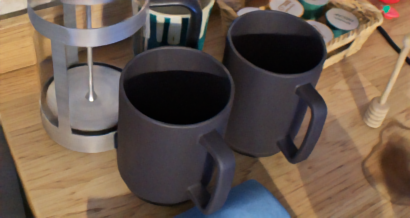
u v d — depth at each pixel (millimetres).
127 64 375
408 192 359
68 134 434
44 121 460
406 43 361
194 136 327
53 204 405
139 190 384
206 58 375
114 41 364
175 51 387
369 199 363
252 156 417
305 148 354
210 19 577
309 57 397
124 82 372
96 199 405
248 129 394
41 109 459
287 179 394
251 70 362
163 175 357
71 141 439
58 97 410
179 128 322
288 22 407
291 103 365
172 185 363
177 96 416
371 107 416
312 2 535
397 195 359
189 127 321
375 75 474
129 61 377
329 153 408
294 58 419
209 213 344
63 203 405
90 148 439
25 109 494
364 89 461
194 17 385
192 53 382
